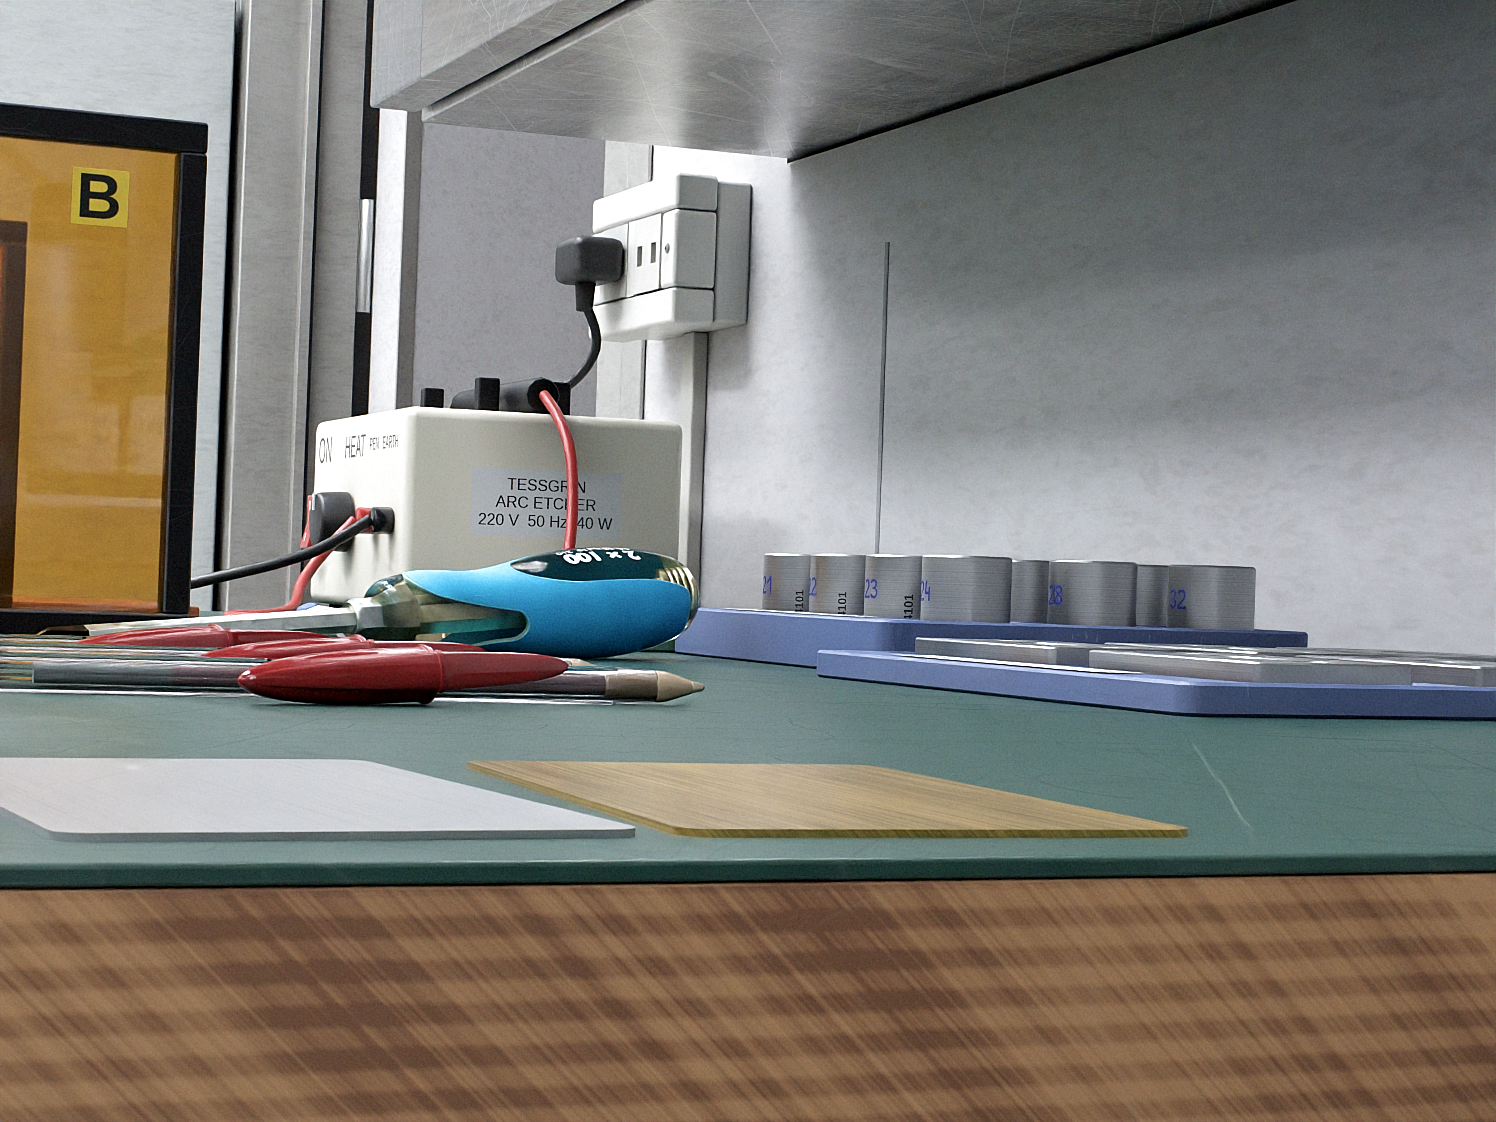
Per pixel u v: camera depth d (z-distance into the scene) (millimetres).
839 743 410
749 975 234
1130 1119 249
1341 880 258
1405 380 818
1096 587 759
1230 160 912
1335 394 851
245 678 462
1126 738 452
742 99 1109
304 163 2380
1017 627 738
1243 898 254
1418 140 816
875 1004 239
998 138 1068
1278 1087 255
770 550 1263
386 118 2404
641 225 1324
